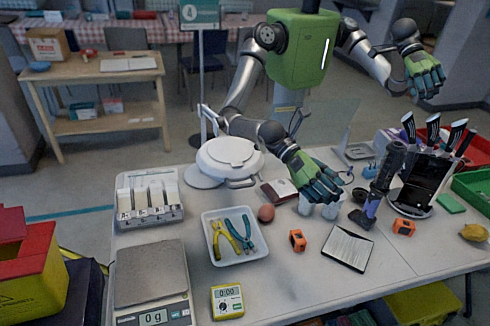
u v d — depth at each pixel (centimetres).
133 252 86.5
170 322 74.1
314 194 69.2
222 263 88.4
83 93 354.1
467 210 117.5
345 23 127.2
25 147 226.9
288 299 83.7
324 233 103.8
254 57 108.9
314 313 82.8
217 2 217.0
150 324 73.3
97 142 272.8
